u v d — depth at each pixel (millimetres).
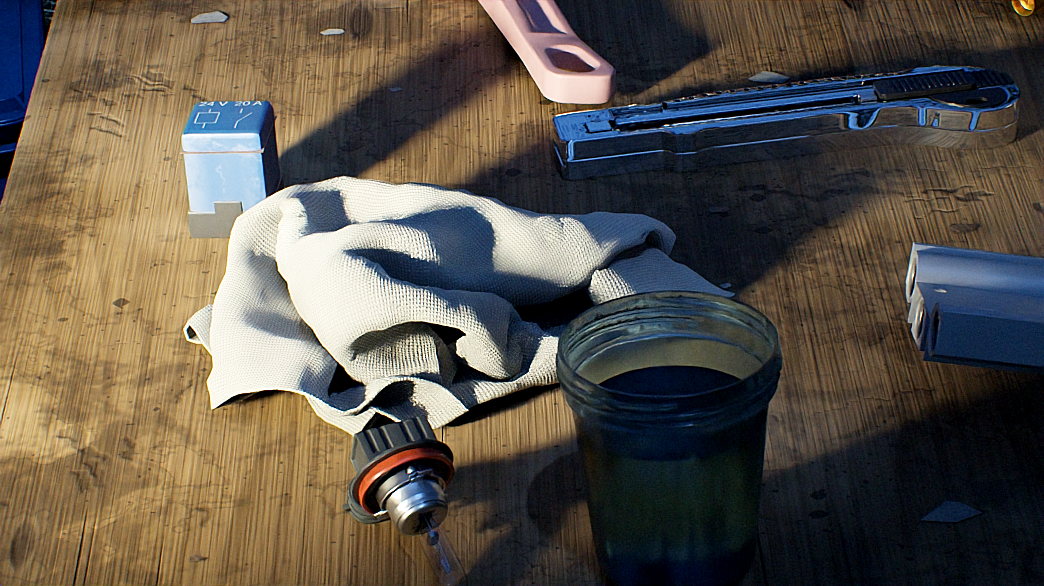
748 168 1126
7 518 940
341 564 908
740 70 1203
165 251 1092
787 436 959
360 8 1277
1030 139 1136
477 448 962
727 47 1223
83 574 910
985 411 966
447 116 1179
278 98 1202
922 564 892
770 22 1243
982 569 888
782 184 1113
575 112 1139
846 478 935
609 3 1268
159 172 1149
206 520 933
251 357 982
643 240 1024
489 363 979
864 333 1014
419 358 987
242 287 1014
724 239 1078
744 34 1234
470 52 1232
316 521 929
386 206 1032
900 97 1136
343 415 963
